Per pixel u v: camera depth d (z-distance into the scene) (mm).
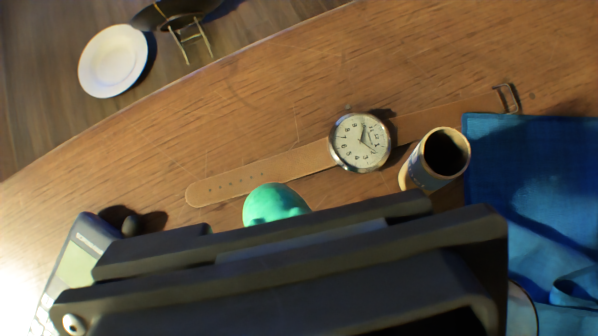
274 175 276
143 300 85
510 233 252
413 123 276
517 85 281
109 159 290
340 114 284
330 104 286
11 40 1281
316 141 276
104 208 283
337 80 289
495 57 286
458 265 77
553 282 229
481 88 282
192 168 284
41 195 289
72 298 87
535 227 260
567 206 259
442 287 71
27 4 1308
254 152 283
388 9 297
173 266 102
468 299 67
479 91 281
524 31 288
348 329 68
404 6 297
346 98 286
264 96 290
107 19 1254
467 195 267
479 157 272
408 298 71
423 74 286
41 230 283
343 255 84
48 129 1195
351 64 291
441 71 286
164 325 78
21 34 1281
